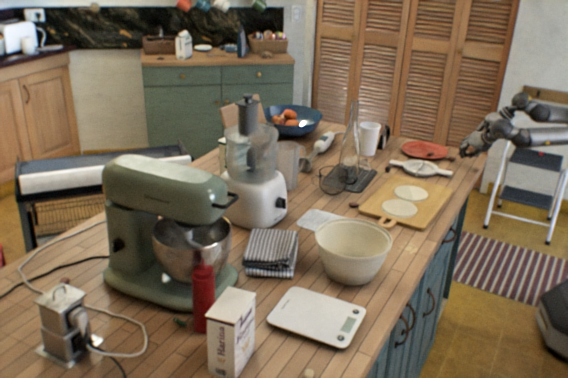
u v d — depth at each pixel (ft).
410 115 14.117
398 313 5.036
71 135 13.947
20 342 4.458
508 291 10.244
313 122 8.872
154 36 13.518
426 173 7.426
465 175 7.587
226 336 4.018
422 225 6.223
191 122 13.376
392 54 13.730
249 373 4.251
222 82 13.114
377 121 14.585
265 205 5.961
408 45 13.447
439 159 8.045
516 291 10.253
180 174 4.640
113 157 10.006
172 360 4.344
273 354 4.436
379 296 5.146
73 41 13.156
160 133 13.324
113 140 14.494
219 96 13.248
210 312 4.019
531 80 12.328
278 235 5.606
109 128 14.331
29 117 12.739
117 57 13.603
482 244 11.650
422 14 13.092
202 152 13.784
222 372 4.182
